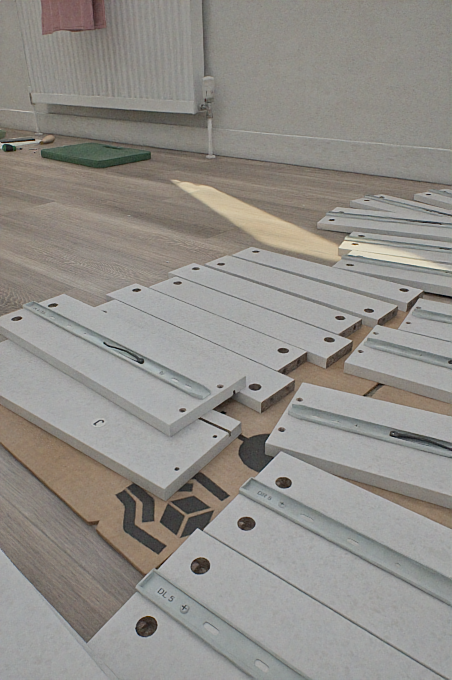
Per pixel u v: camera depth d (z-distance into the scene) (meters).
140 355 0.619
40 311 0.733
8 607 0.282
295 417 0.538
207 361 0.609
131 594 0.387
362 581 0.371
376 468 0.471
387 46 1.497
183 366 0.600
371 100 1.583
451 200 1.309
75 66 2.236
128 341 0.655
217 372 0.588
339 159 1.705
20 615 0.278
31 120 2.721
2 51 2.683
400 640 0.333
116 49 2.041
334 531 0.409
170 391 0.556
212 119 1.992
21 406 0.563
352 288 0.828
